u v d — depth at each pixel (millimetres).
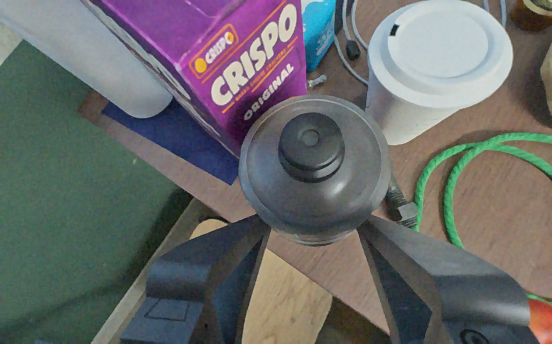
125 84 276
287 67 130
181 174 311
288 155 84
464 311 60
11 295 539
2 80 353
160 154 324
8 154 405
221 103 111
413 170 266
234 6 86
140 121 343
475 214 245
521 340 55
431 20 179
